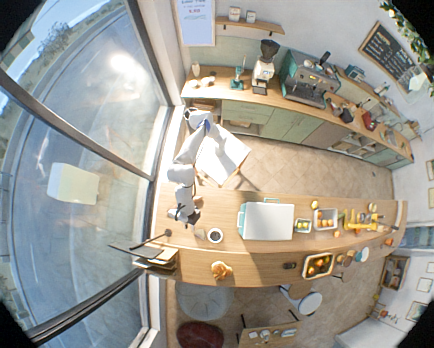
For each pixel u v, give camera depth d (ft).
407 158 4.511
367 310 4.476
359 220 3.166
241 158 4.494
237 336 4.876
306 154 7.466
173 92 5.454
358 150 6.596
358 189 7.006
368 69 2.848
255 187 7.044
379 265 5.557
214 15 2.828
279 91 4.897
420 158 3.726
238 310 5.582
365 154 6.843
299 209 3.917
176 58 4.333
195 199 3.871
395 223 3.609
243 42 3.895
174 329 5.166
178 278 3.045
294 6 1.971
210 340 4.252
